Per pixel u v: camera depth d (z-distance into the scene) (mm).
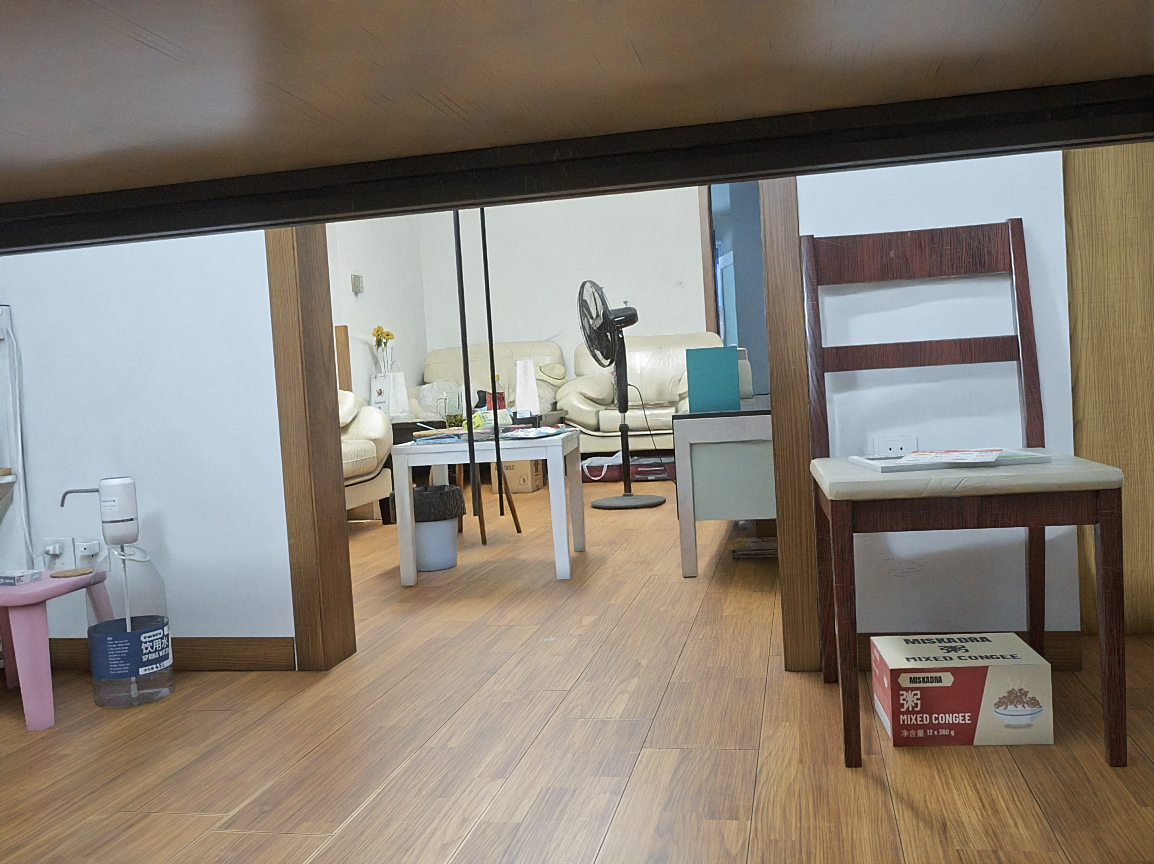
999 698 1634
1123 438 2188
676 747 1719
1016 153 949
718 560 3389
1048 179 1951
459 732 1861
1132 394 2179
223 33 650
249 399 2335
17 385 2423
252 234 2309
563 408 6823
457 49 710
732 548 3438
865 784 1519
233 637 2373
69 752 1879
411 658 2394
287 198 1070
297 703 2097
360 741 1845
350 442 4340
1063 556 1985
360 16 636
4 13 594
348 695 2131
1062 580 1988
